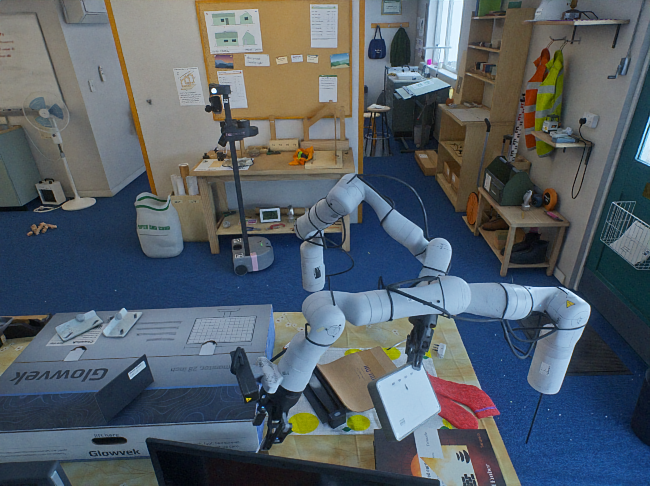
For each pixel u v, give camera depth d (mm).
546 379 1197
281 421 852
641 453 1828
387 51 8382
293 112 3479
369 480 537
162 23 3178
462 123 3723
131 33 3213
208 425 1015
